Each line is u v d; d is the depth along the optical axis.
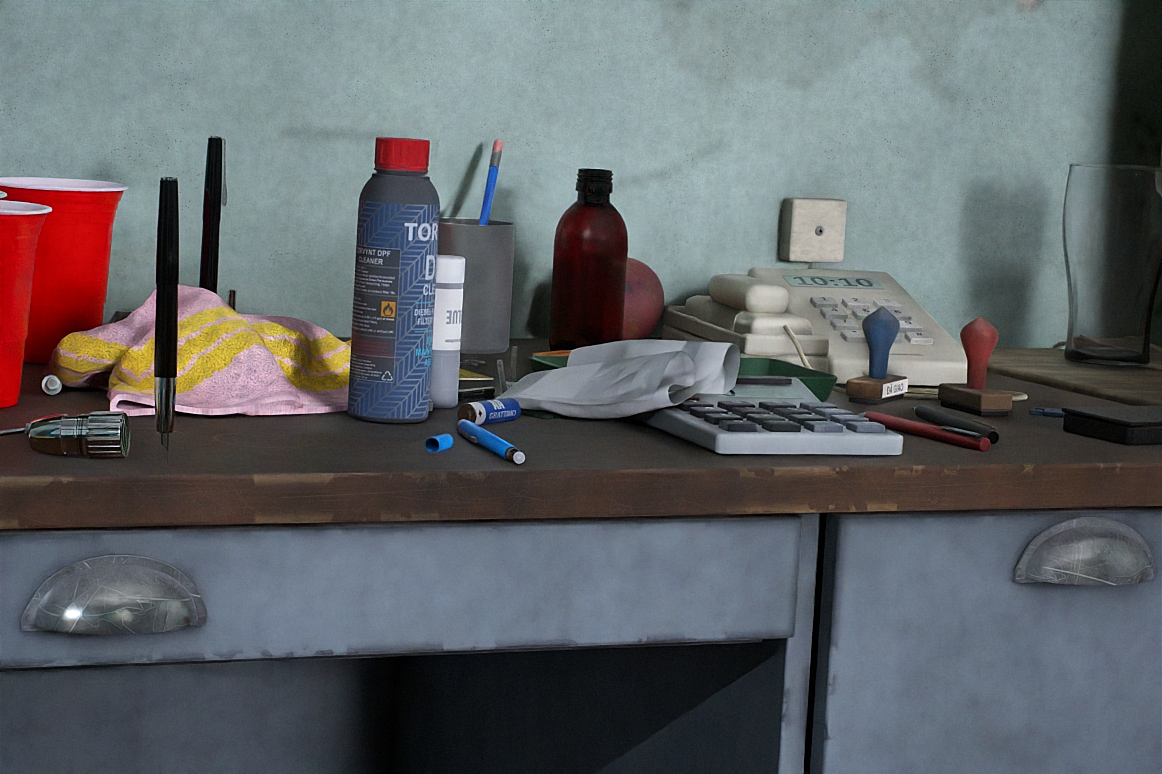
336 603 1.876
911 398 2.354
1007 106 2.782
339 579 1.875
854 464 2.005
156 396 1.847
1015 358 2.667
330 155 2.528
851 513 2.023
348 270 2.546
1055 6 2.789
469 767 2.452
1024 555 2.070
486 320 2.482
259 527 1.853
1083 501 2.071
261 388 2.067
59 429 1.846
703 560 1.974
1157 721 2.132
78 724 2.469
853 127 2.721
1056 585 2.085
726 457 2.004
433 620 1.903
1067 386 2.518
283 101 2.506
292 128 2.512
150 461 1.857
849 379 2.311
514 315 2.611
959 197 2.773
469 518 1.893
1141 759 2.130
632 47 2.626
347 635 1.882
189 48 2.470
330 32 2.516
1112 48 2.819
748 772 2.071
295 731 2.545
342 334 2.551
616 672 2.236
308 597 1.868
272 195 2.512
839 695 2.027
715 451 2.006
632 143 2.636
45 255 2.248
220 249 2.500
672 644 2.028
